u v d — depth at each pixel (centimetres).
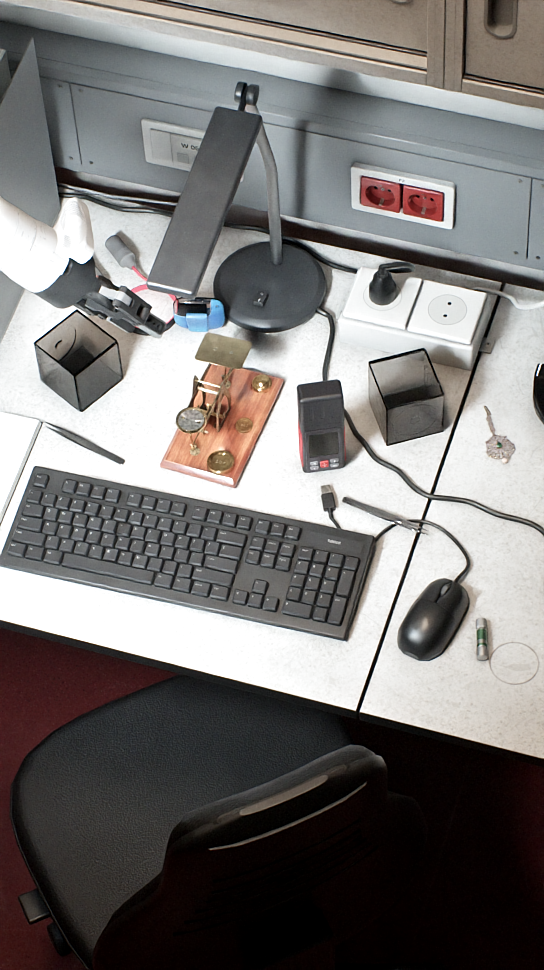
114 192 351.3
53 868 315.3
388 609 299.4
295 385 320.0
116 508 306.8
